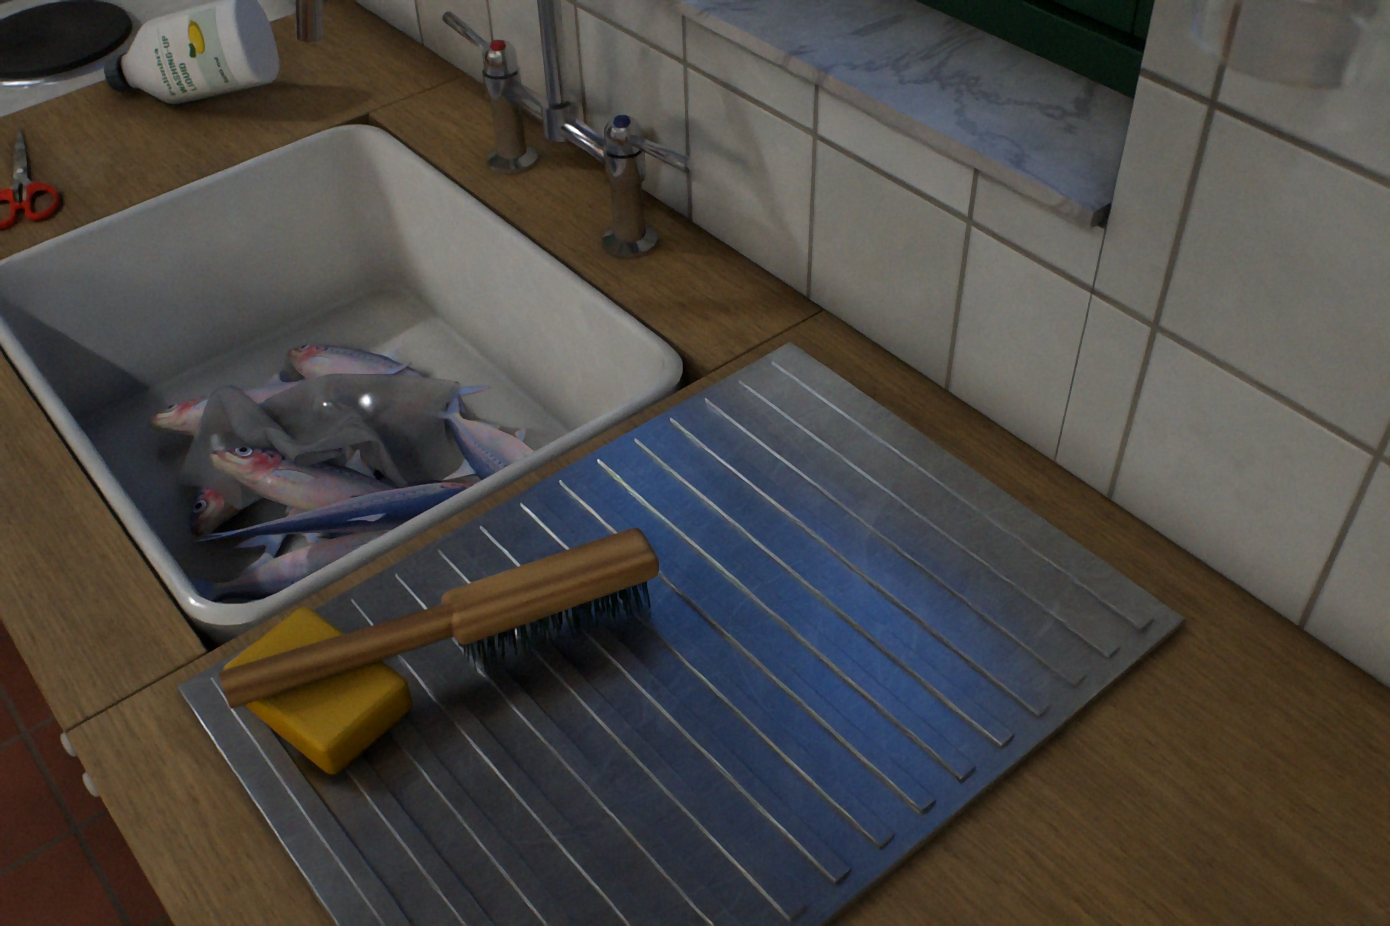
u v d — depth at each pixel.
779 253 1.074
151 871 0.716
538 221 1.164
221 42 1.250
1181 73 0.702
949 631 0.811
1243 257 0.726
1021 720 0.767
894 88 0.892
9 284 1.146
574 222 1.161
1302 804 0.730
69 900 1.678
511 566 0.862
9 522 0.912
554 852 0.713
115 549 0.891
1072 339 0.860
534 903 0.687
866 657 0.803
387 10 1.438
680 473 0.915
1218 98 0.691
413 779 0.747
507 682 0.790
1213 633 0.819
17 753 1.842
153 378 1.295
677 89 1.078
